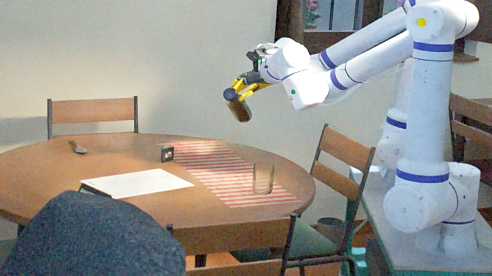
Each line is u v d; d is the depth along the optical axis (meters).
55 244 2.265
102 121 4.109
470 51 4.889
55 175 3.144
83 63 4.024
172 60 4.184
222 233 2.535
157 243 2.059
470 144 4.947
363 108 4.637
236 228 2.546
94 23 4.009
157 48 4.145
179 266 2.031
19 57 3.909
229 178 3.231
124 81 4.113
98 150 3.467
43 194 2.949
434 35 2.758
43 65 3.956
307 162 4.568
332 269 4.305
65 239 2.240
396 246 3.075
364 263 3.861
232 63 4.304
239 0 4.257
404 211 2.867
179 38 4.177
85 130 4.086
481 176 4.453
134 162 3.347
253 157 3.505
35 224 2.314
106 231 2.132
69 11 3.956
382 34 3.648
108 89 4.091
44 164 3.256
